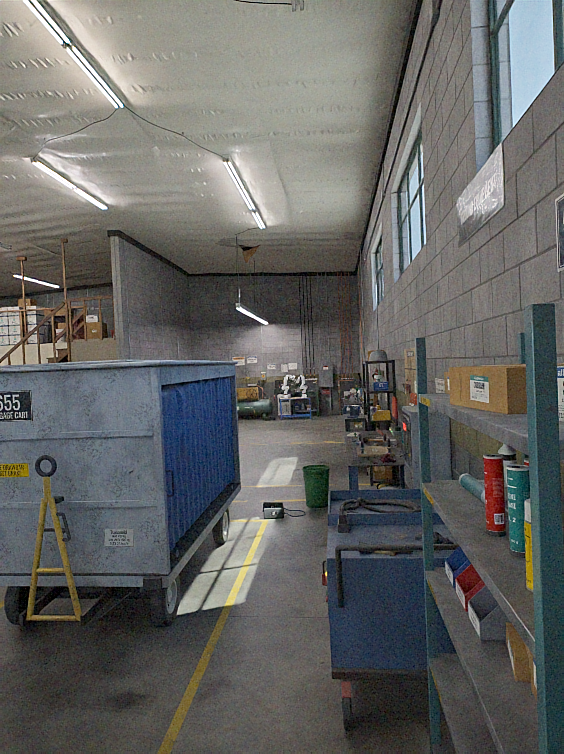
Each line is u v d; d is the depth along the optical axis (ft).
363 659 8.371
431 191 13.412
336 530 9.743
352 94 19.002
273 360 58.017
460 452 11.449
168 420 11.611
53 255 45.549
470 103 9.483
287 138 22.954
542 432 2.949
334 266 53.701
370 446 17.376
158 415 10.580
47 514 10.980
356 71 17.508
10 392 10.993
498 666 4.946
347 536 9.382
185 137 22.601
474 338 9.894
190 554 12.259
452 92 10.773
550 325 2.927
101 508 10.839
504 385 4.323
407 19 14.848
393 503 11.237
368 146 23.735
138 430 10.645
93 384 10.781
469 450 10.634
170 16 14.862
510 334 7.861
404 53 15.908
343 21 14.904
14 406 10.992
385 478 23.852
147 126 21.954
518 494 4.393
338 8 14.374
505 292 8.000
